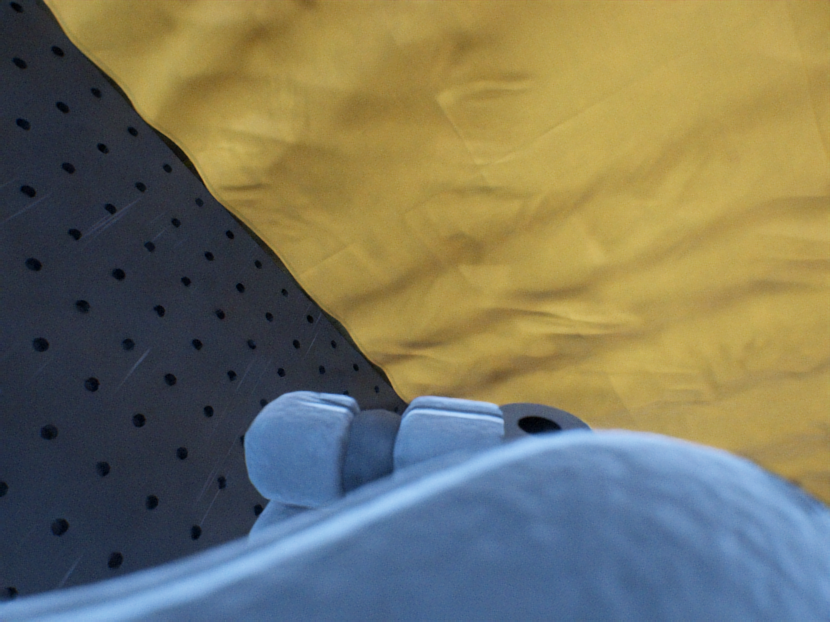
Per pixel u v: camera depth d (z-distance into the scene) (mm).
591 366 710
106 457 414
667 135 494
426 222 606
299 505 77
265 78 537
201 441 491
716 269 573
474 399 797
